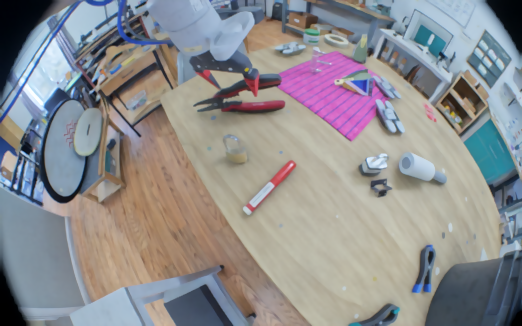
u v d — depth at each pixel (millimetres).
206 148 376
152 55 935
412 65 1466
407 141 387
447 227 289
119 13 71
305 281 272
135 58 862
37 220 542
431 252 260
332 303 253
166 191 1247
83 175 890
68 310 434
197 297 695
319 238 302
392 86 448
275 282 273
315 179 345
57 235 789
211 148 376
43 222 629
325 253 291
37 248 422
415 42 1137
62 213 1122
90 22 853
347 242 297
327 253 291
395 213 313
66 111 724
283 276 277
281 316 912
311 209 323
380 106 399
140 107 1388
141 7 975
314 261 286
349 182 342
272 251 295
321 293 262
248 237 304
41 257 434
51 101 793
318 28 1828
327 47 577
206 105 431
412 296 237
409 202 321
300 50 529
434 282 239
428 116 436
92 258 977
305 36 552
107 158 1127
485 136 715
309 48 563
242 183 344
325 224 311
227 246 1098
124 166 1347
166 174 1303
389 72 531
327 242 298
